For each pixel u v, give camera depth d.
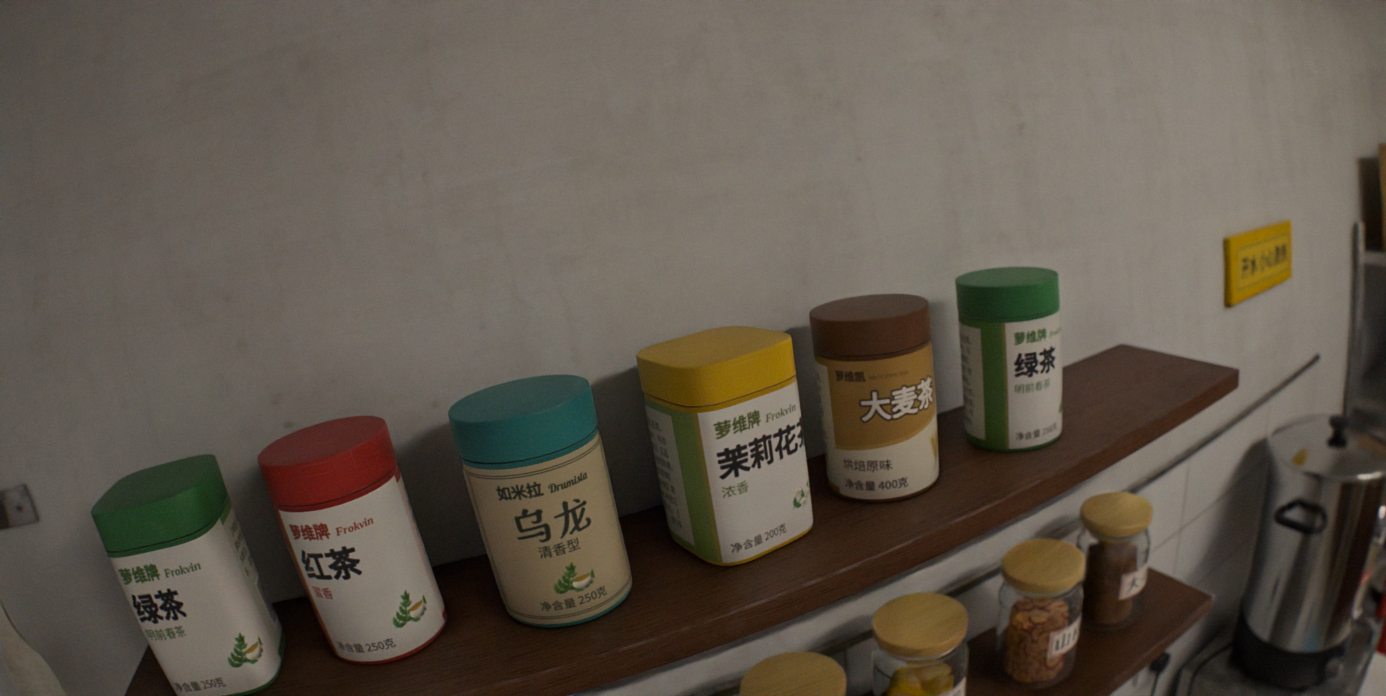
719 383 0.427
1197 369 0.630
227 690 0.329
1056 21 0.655
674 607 0.416
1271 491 0.854
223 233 0.407
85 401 0.375
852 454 0.505
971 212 0.640
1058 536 0.755
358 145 0.437
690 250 0.541
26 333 0.346
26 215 0.334
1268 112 0.878
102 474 0.386
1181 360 0.664
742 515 0.447
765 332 0.481
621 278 0.524
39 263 0.345
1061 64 0.664
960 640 0.553
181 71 0.373
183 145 0.384
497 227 0.484
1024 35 0.639
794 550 0.462
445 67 0.451
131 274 0.381
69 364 0.366
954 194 0.629
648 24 0.500
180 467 0.358
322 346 0.448
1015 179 0.657
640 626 0.400
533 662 0.373
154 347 0.396
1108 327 0.747
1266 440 0.989
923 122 0.605
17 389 0.346
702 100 0.526
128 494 0.316
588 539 0.405
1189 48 0.763
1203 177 0.801
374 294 0.458
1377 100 1.184
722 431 0.433
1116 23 0.695
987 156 0.639
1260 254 0.874
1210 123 0.798
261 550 0.446
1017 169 0.656
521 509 0.387
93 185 0.357
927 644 0.544
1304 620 0.774
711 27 0.519
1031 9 0.639
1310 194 0.981
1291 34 0.910
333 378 0.454
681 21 0.509
